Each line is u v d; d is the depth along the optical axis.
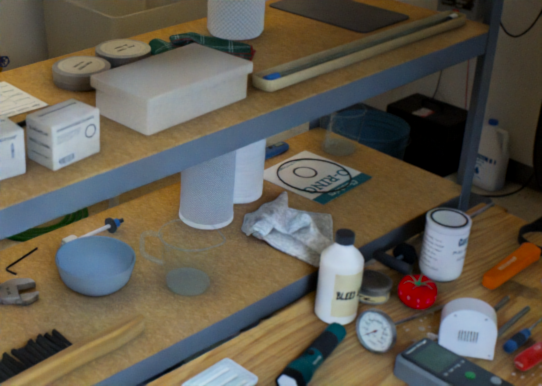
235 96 1.490
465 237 1.598
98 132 1.330
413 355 1.420
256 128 1.456
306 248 1.764
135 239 1.830
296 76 1.551
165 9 3.462
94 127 1.321
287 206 1.834
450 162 3.898
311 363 1.436
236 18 1.750
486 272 1.656
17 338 1.551
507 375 1.429
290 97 1.505
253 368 1.482
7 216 1.215
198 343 1.563
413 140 3.947
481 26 1.809
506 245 1.781
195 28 1.855
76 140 1.304
